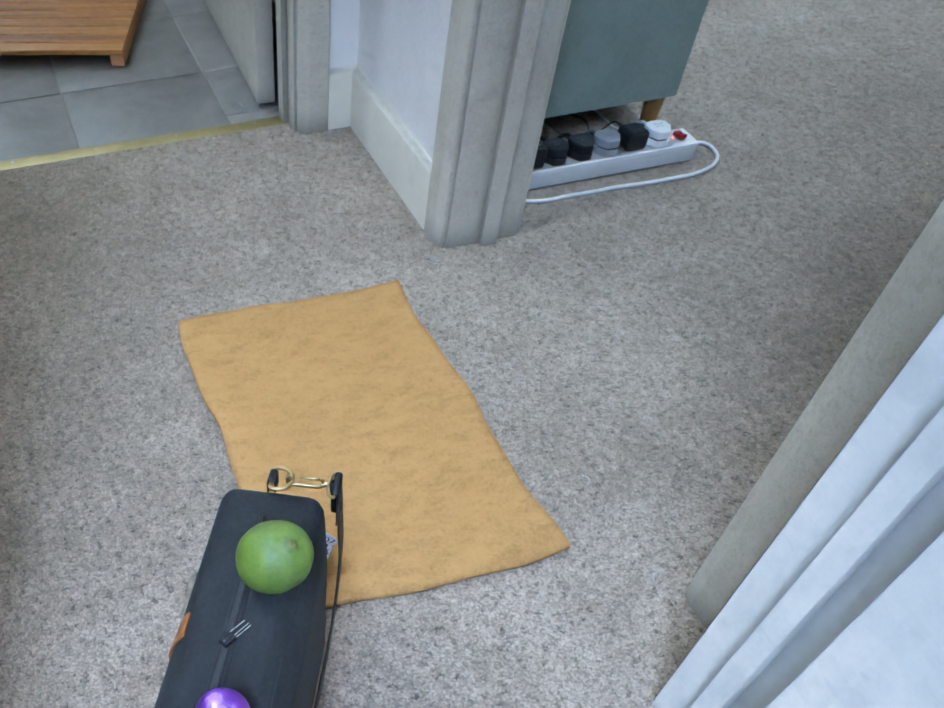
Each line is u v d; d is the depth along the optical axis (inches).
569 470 45.69
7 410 49.00
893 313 26.45
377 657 39.24
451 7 47.16
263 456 45.97
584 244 57.38
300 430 47.33
